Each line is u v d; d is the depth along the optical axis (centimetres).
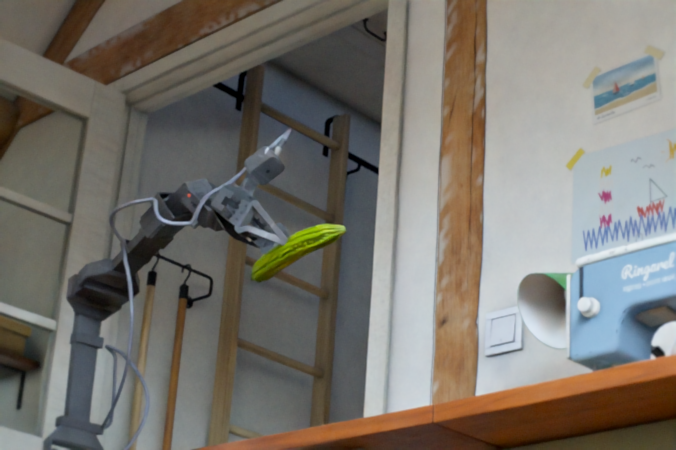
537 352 246.0
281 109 445.8
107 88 366.1
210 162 417.1
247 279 417.1
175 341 377.6
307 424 421.3
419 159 284.1
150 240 224.3
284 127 444.9
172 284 394.8
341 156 439.4
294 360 404.7
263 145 435.8
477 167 271.2
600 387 158.9
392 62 298.0
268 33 338.0
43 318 335.4
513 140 267.6
